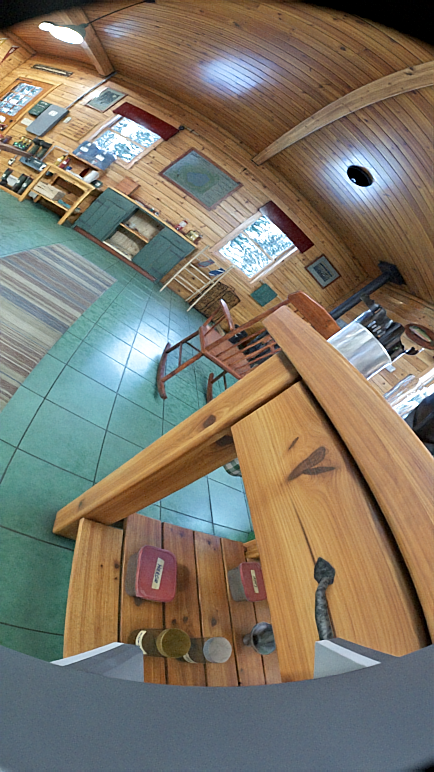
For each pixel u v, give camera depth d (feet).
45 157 7.976
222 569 2.757
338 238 12.033
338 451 0.866
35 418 3.273
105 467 3.600
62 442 3.357
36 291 5.062
